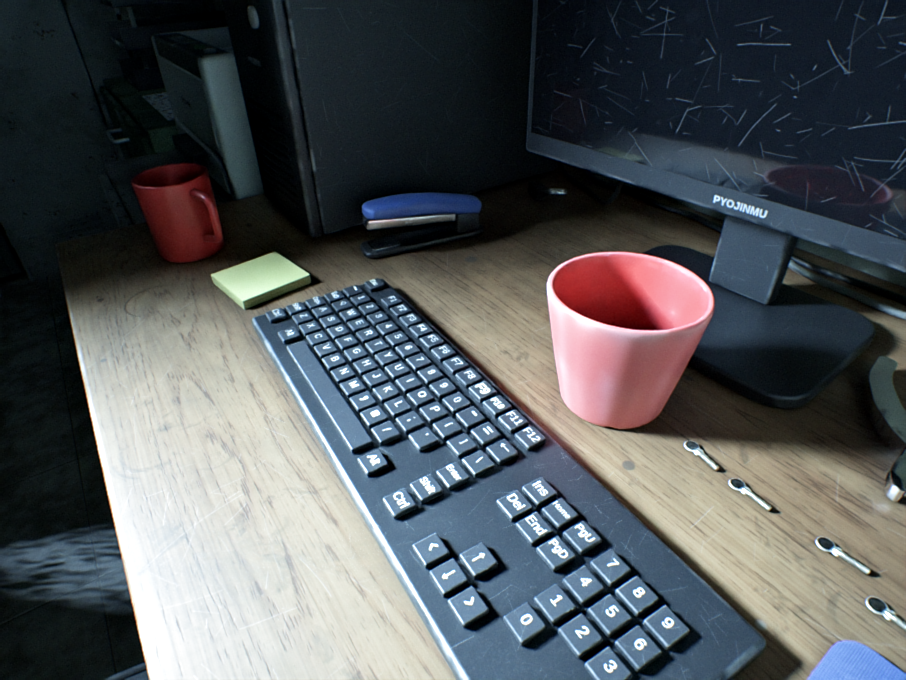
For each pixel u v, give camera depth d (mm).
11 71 1857
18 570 1163
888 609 289
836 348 454
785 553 320
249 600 307
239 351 498
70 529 1244
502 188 801
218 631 294
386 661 279
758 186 431
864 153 368
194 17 1643
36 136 1977
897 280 559
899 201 363
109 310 561
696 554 322
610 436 400
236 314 548
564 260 618
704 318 347
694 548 325
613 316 443
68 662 1007
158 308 561
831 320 486
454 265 616
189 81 844
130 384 464
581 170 852
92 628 1058
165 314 552
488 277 592
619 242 650
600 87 509
